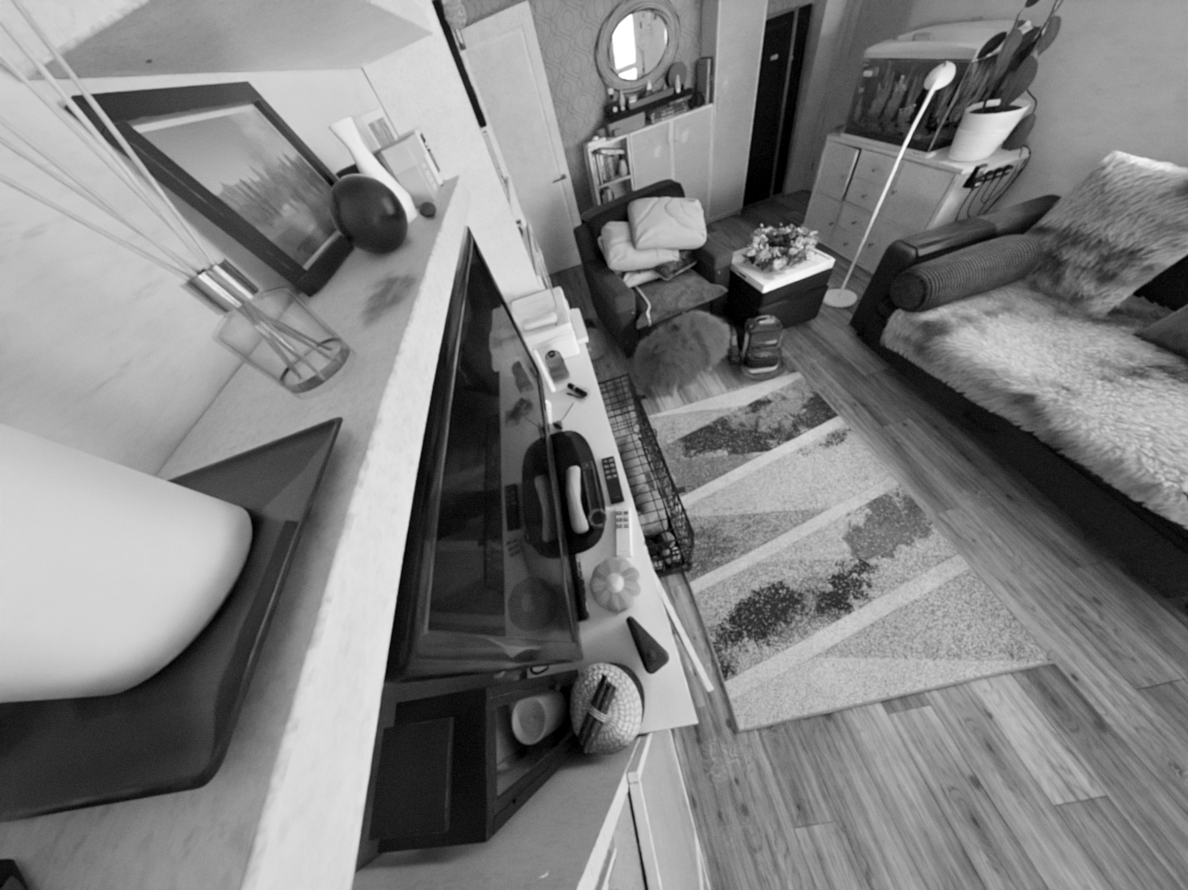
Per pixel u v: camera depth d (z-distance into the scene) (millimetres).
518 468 703
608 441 1143
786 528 1534
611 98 2664
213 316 357
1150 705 936
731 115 2752
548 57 2495
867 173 2165
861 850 937
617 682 586
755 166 3243
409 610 271
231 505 186
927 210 1878
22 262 230
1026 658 1065
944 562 1286
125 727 129
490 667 361
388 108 1003
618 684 583
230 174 399
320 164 556
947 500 1421
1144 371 1145
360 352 296
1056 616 1110
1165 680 954
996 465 1445
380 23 569
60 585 111
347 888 119
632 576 798
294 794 114
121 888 102
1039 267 1436
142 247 307
